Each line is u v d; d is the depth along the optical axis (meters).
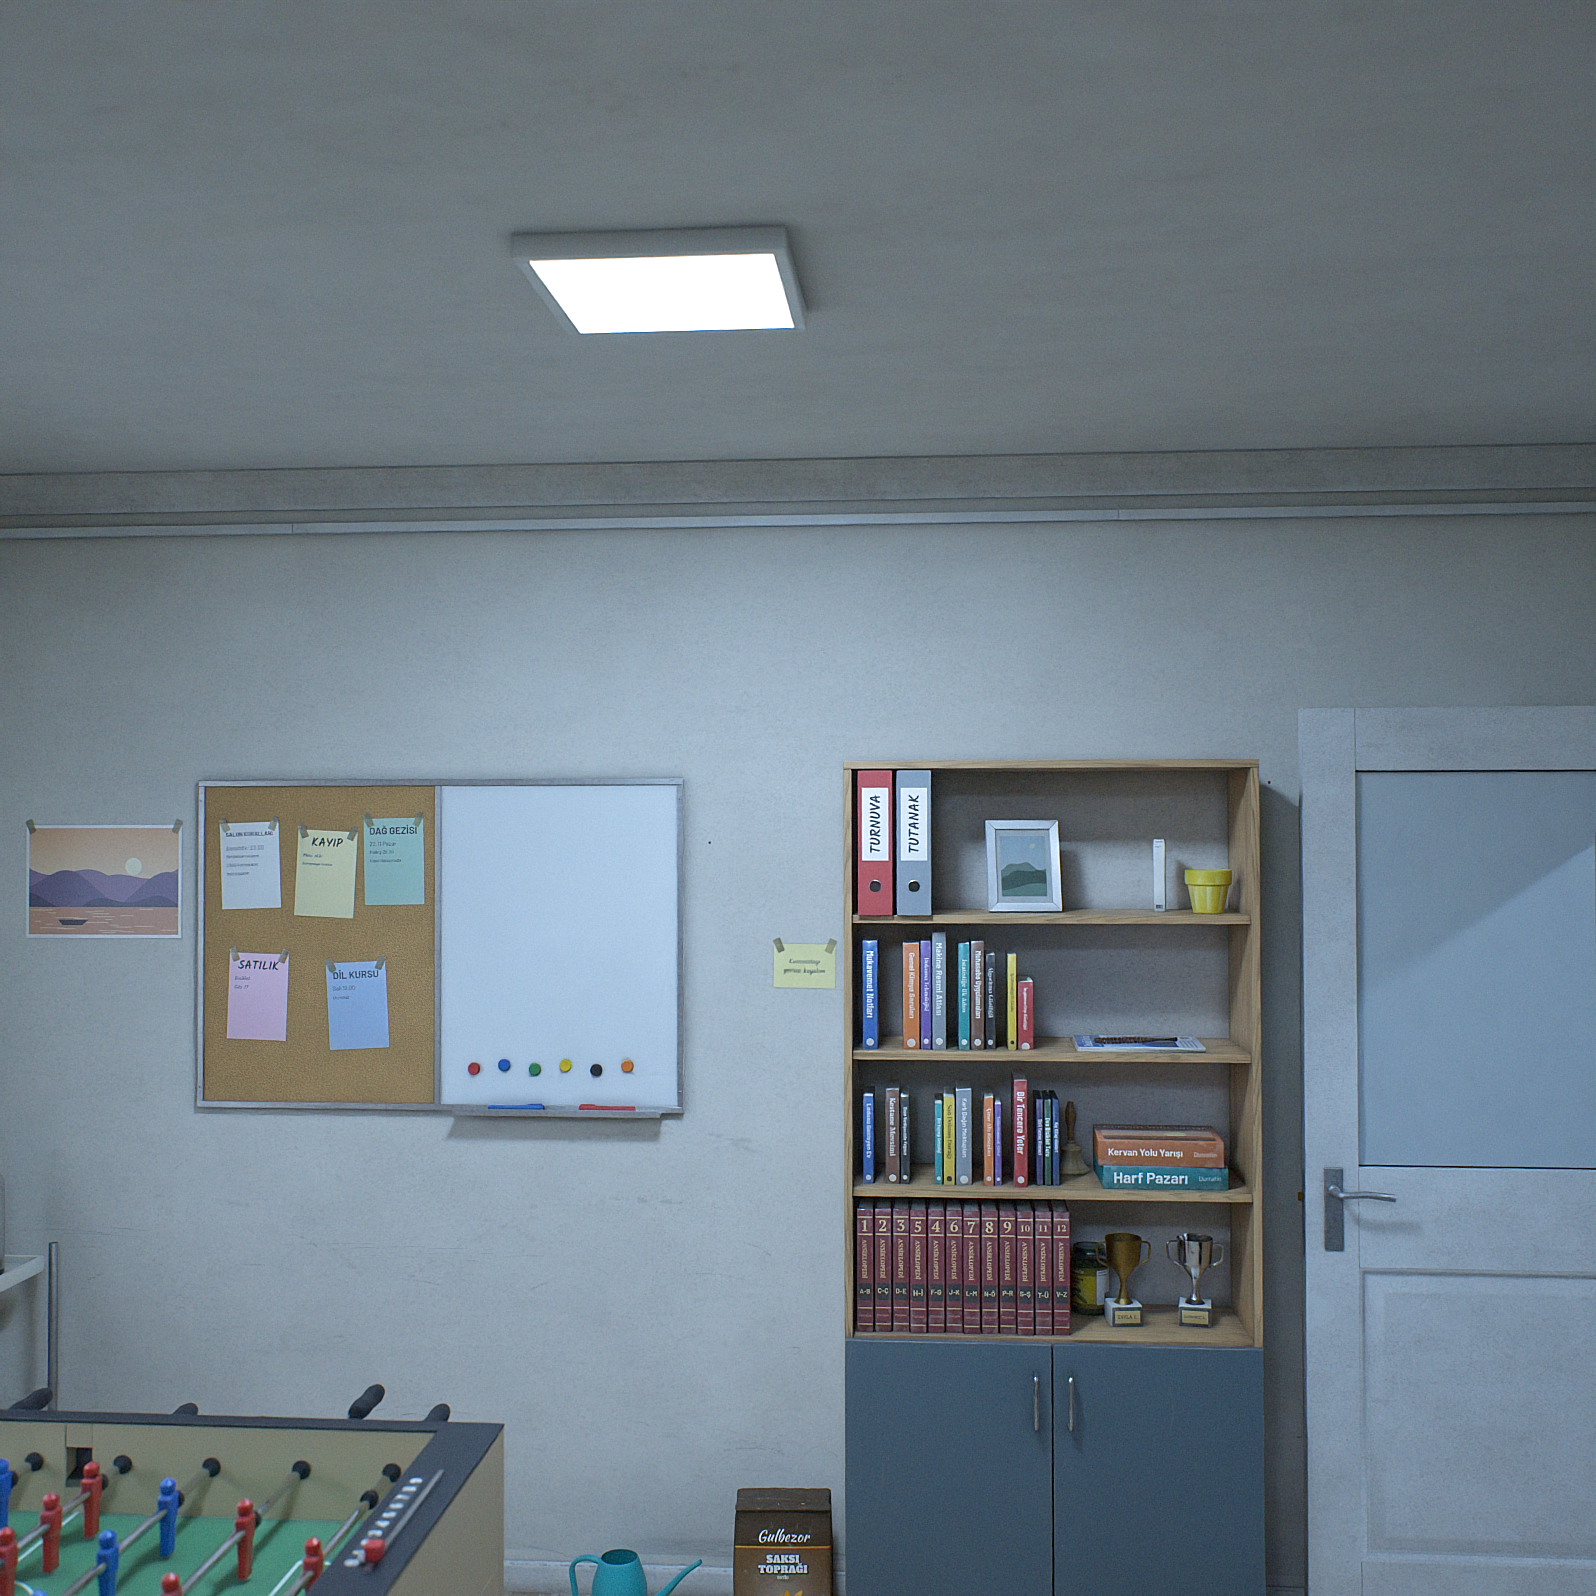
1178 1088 3.844
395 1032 4.001
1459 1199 3.617
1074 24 1.763
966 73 1.879
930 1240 3.631
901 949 3.902
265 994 4.027
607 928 3.963
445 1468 2.490
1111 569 3.896
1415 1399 3.620
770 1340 3.929
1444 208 2.297
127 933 4.073
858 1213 3.641
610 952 3.962
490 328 2.848
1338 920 3.648
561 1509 3.962
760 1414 3.927
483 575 4.018
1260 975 3.555
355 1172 4.017
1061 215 2.321
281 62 1.848
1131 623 3.890
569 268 2.442
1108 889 3.865
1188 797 3.854
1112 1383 3.545
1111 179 2.191
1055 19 1.752
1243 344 2.953
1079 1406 3.550
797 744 3.948
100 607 4.094
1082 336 2.902
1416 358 3.045
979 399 3.336
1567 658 3.808
